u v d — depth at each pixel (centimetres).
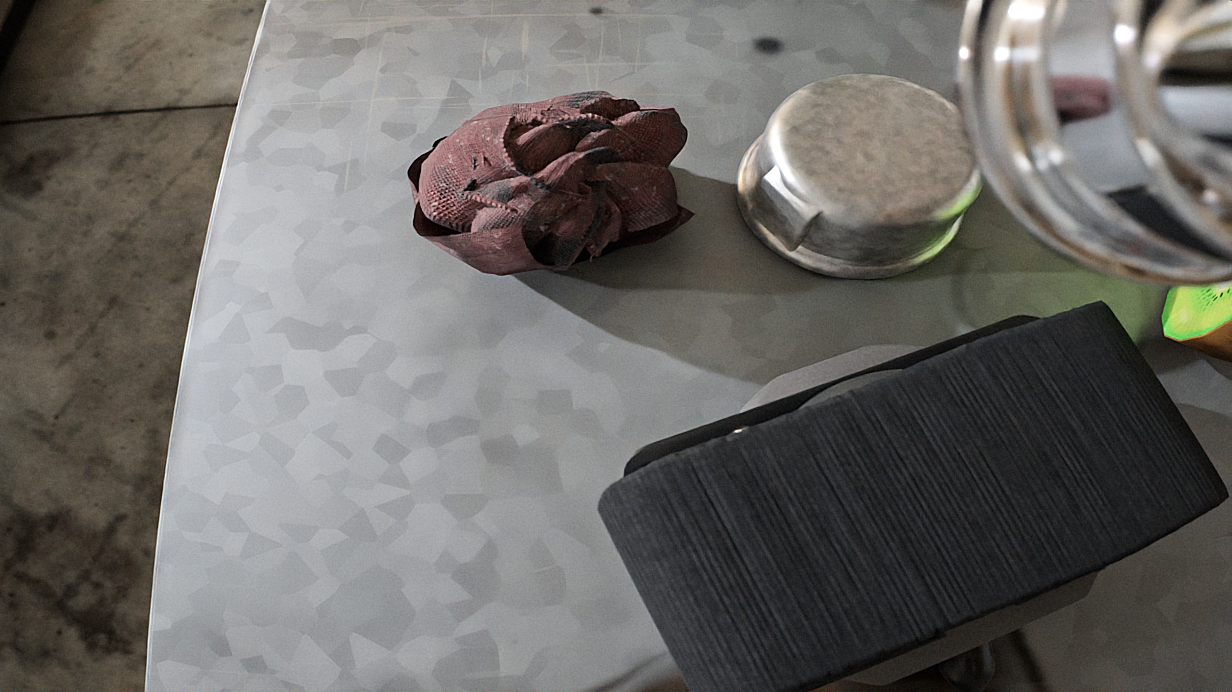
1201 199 5.1
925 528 15.3
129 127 130.1
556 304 21.6
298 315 21.5
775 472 15.7
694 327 21.3
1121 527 15.2
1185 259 6.9
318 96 24.1
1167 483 15.5
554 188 18.4
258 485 20.0
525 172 18.5
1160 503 15.4
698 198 22.6
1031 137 6.5
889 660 16.6
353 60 24.5
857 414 16.1
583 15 25.0
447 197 19.3
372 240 22.3
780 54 24.4
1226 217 5.1
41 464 109.8
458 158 18.9
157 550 19.4
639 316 21.4
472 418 20.5
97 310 118.2
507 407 20.6
